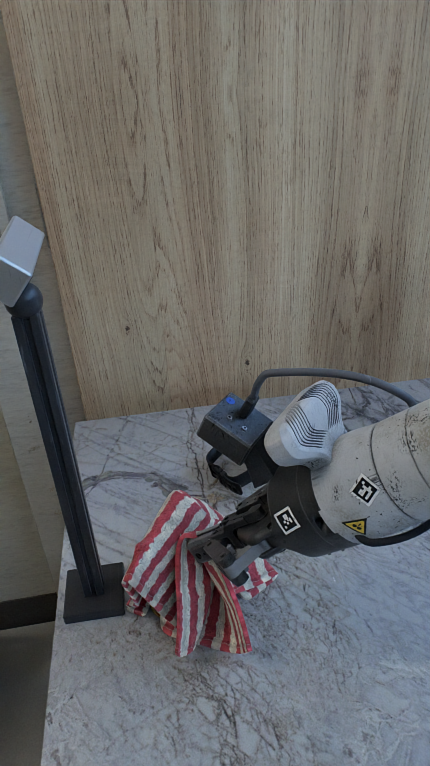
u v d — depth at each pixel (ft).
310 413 1.284
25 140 2.478
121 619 1.869
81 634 1.829
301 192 2.676
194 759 1.502
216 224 2.672
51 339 2.981
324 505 1.253
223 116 2.436
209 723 1.577
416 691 1.624
